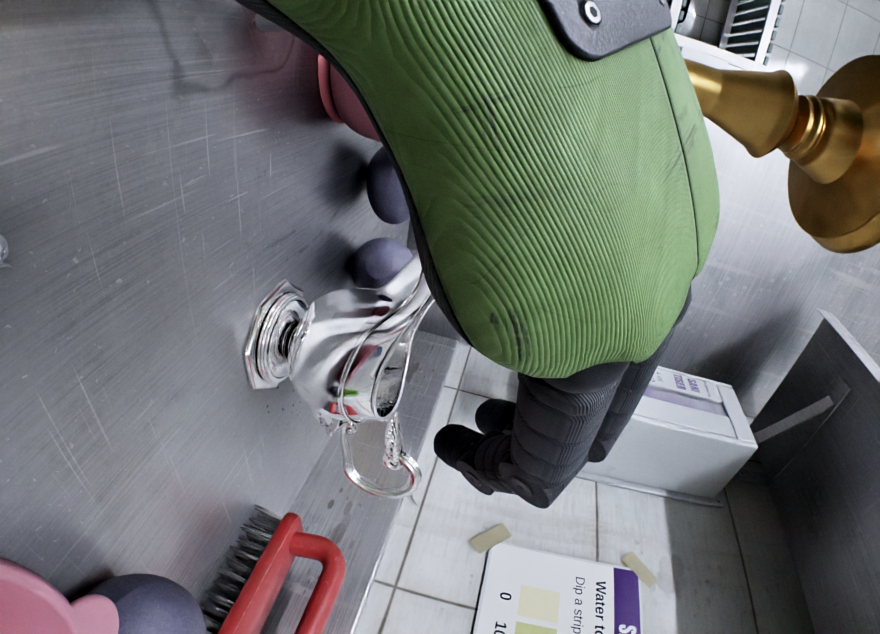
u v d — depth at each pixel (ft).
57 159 0.335
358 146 1.111
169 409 0.626
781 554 1.394
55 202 0.348
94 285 0.430
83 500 0.461
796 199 0.525
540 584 1.271
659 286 0.173
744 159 1.476
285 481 1.216
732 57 3.556
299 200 0.887
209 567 0.839
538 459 0.266
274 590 0.956
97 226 0.413
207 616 0.856
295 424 1.199
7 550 0.338
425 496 1.523
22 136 0.288
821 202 0.458
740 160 1.483
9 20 0.230
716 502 1.591
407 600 1.191
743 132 0.444
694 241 0.200
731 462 1.474
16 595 0.251
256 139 0.669
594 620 1.173
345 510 1.350
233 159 0.627
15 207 0.304
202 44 0.471
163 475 0.636
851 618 0.960
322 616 0.874
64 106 0.321
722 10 4.286
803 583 1.255
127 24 0.351
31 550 0.374
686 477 1.567
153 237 0.509
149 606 0.441
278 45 0.629
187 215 0.563
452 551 1.353
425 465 1.640
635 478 1.631
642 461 1.573
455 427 0.441
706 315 1.876
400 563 1.293
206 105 0.525
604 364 0.188
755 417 2.096
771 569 1.337
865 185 0.374
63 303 0.391
